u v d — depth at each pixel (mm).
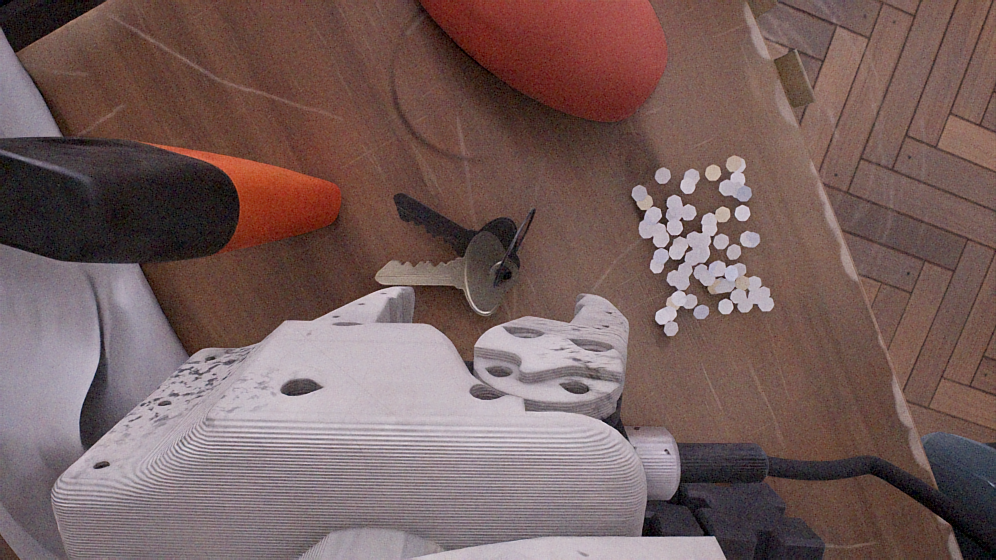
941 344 995
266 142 188
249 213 111
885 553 220
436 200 193
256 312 196
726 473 82
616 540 53
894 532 219
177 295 194
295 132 188
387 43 185
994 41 922
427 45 186
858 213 955
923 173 949
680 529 171
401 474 55
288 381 61
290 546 57
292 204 136
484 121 190
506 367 71
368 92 187
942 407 1013
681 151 194
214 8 182
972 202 960
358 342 72
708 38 189
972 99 934
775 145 195
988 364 1005
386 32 185
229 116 187
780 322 204
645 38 165
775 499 198
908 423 212
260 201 116
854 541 219
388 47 186
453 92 188
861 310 205
